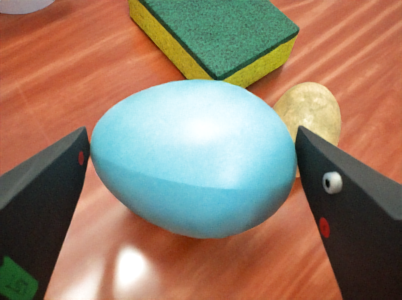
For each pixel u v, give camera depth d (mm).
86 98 209
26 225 88
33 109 201
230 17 212
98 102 209
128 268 166
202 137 102
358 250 91
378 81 246
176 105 108
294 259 178
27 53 220
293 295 169
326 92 175
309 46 255
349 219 94
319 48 255
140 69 225
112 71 221
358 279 93
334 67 247
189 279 167
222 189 102
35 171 92
